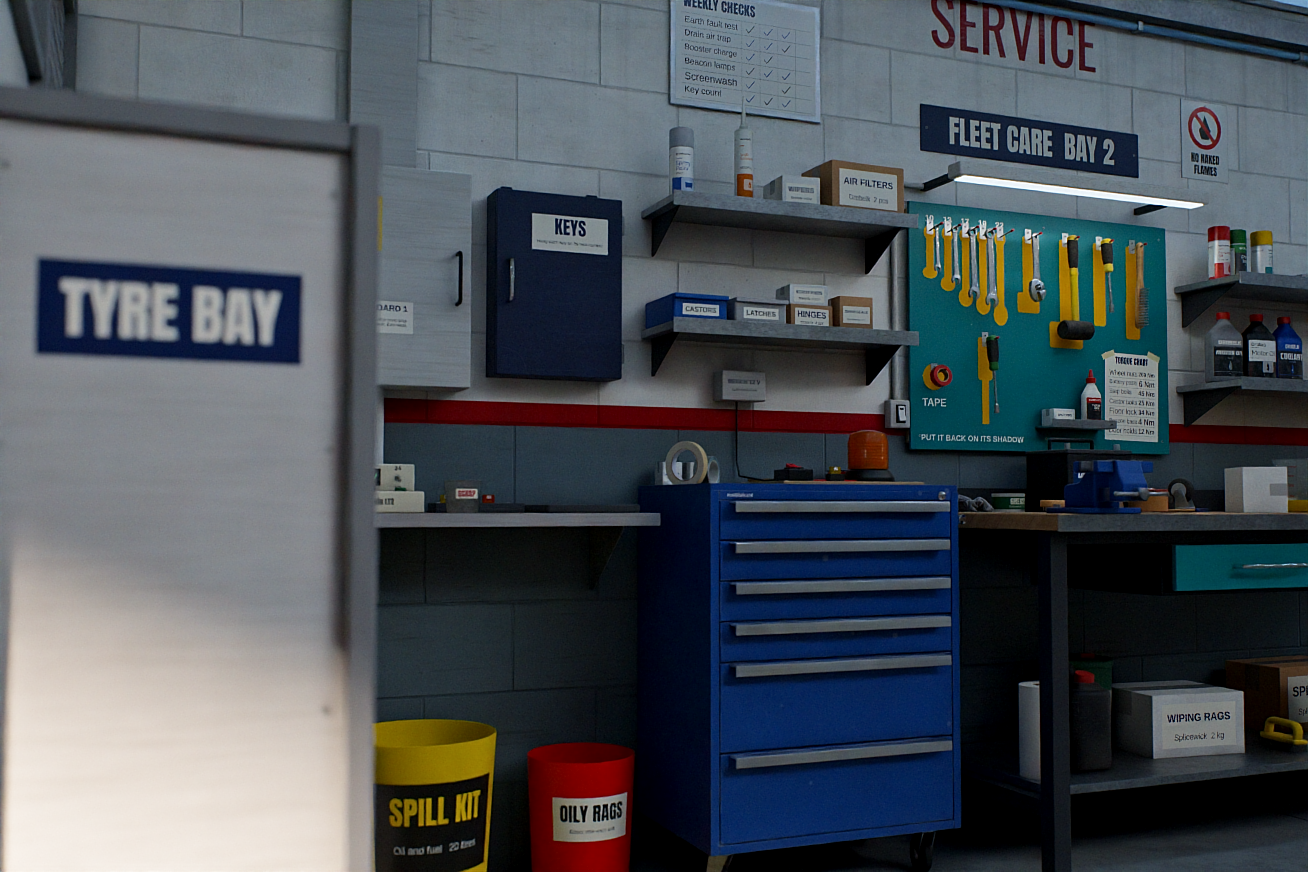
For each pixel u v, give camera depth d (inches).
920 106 146.34
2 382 49.51
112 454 50.91
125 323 51.29
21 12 68.89
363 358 54.26
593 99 131.06
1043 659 119.85
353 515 53.81
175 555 51.64
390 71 121.12
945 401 144.61
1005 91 151.24
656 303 128.58
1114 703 141.59
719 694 113.72
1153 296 157.06
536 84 128.76
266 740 52.67
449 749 107.74
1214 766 131.30
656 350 130.96
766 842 114.69
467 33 126.23
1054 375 150.69
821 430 139.62
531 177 128.12
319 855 53.27
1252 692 153.27
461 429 124.23
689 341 134.00
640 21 133.47
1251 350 156.36
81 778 49.96
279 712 52.91
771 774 115.18
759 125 138.35
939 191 146.99
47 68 80.03
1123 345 154.90
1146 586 128.07
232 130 52.81
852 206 133.38
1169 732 135.83
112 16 113.73
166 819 51.07
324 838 53.38
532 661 125.93
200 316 52.39
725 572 114.31
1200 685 143.29
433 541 122.69
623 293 131.38
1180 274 160.45
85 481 50.49
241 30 117.94
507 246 122.79
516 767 124.84
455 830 108.19
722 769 113.35
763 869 125.75
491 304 123.79
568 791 115.42
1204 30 162.66
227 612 52.31
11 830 48.95
